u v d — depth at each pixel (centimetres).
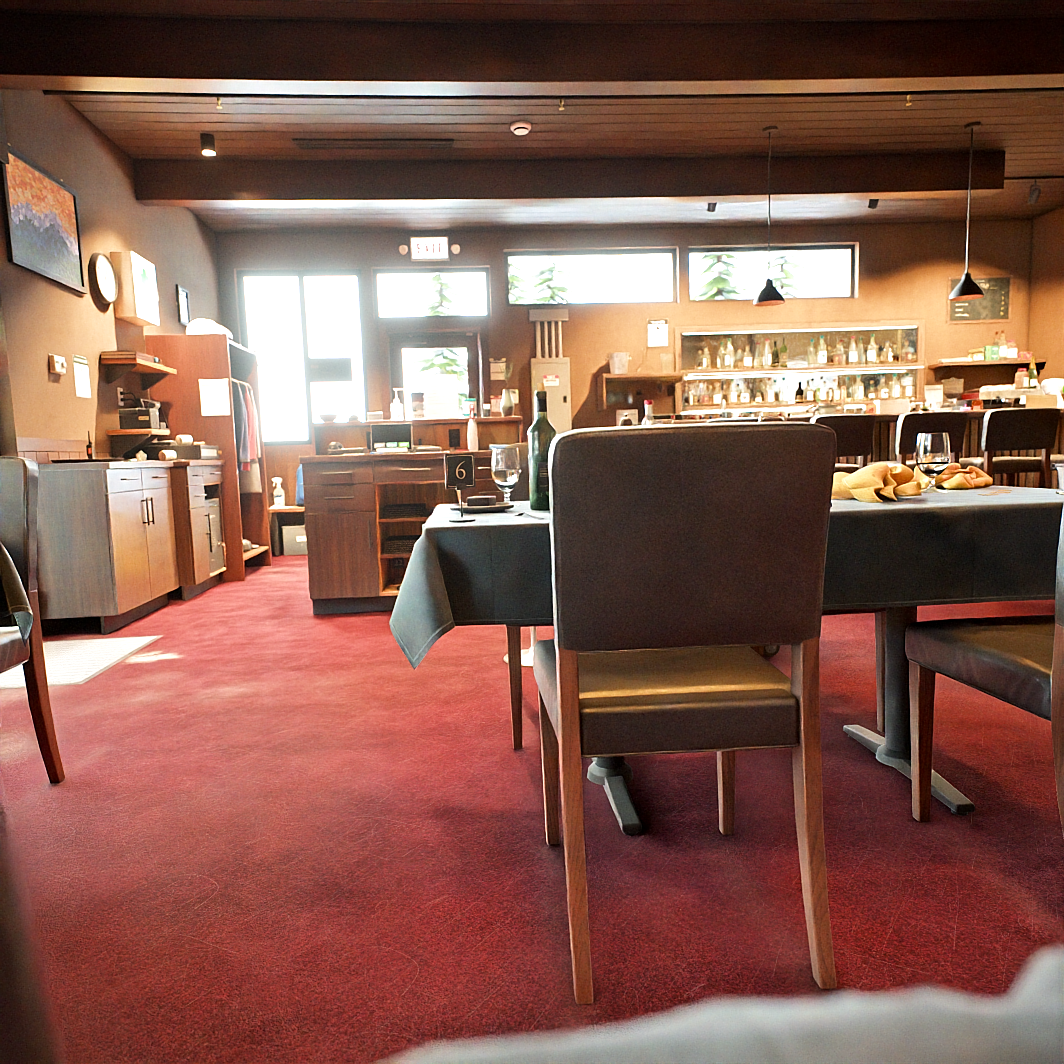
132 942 153.2
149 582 473.3
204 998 136.4
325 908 161.4
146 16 399.6
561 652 132.2
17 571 216.8
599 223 774.5
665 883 166.1
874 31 426.6
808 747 135.7
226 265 770.1
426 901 162.4
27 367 427.5
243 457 633.5
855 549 171.8
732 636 133.2
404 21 408.4
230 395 592.5
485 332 792.8
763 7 408.2
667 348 809.7
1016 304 832.9
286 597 527.3
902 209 770.7
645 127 549.9
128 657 378.1
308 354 793.7
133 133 536.6
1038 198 695.0
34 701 221.3
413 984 137.5
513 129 537.8
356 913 159.2
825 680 303.6
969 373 836.1
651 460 124.4
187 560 526.5
